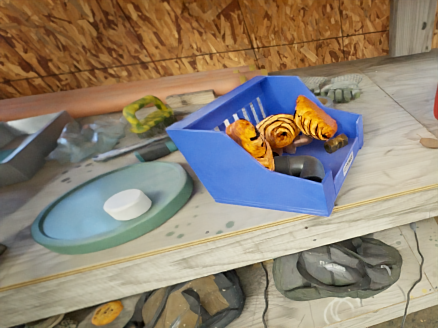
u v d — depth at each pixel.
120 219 0.397
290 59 1.081
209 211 0.442
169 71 0.995
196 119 0.368
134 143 0.627
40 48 0.854
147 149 0.567
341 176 0.445
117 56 0.922
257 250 0.456
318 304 0.883
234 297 0.827
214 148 0.355
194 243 0.399
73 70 0.915
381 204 0.462
